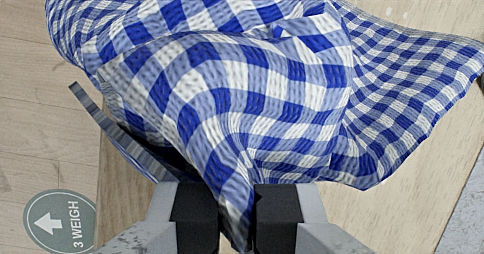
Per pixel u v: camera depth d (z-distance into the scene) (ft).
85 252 4.918
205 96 0.300
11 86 4.120
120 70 0.336
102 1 0.539
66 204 4.657
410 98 0.611
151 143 0.446
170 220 0.271
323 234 0.258
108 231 1.298
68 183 4.554
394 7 1.041
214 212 0.280
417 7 1.041
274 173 0.452
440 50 0.695
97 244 1.317
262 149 0.391
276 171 0.446
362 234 1.310
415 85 0.637
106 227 1.292
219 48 0.319
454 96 0.621
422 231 1.307
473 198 1.255
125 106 0.419
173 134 0.313
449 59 0.671
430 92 0.618
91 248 4.896
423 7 1.041
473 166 1.218
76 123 4.279
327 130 0.404
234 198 0.286
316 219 0.274
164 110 0.314
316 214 0.279
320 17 0.366
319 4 0.381
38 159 4.437
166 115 0.313
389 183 1.238
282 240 0.277
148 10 0.411
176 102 0.301
